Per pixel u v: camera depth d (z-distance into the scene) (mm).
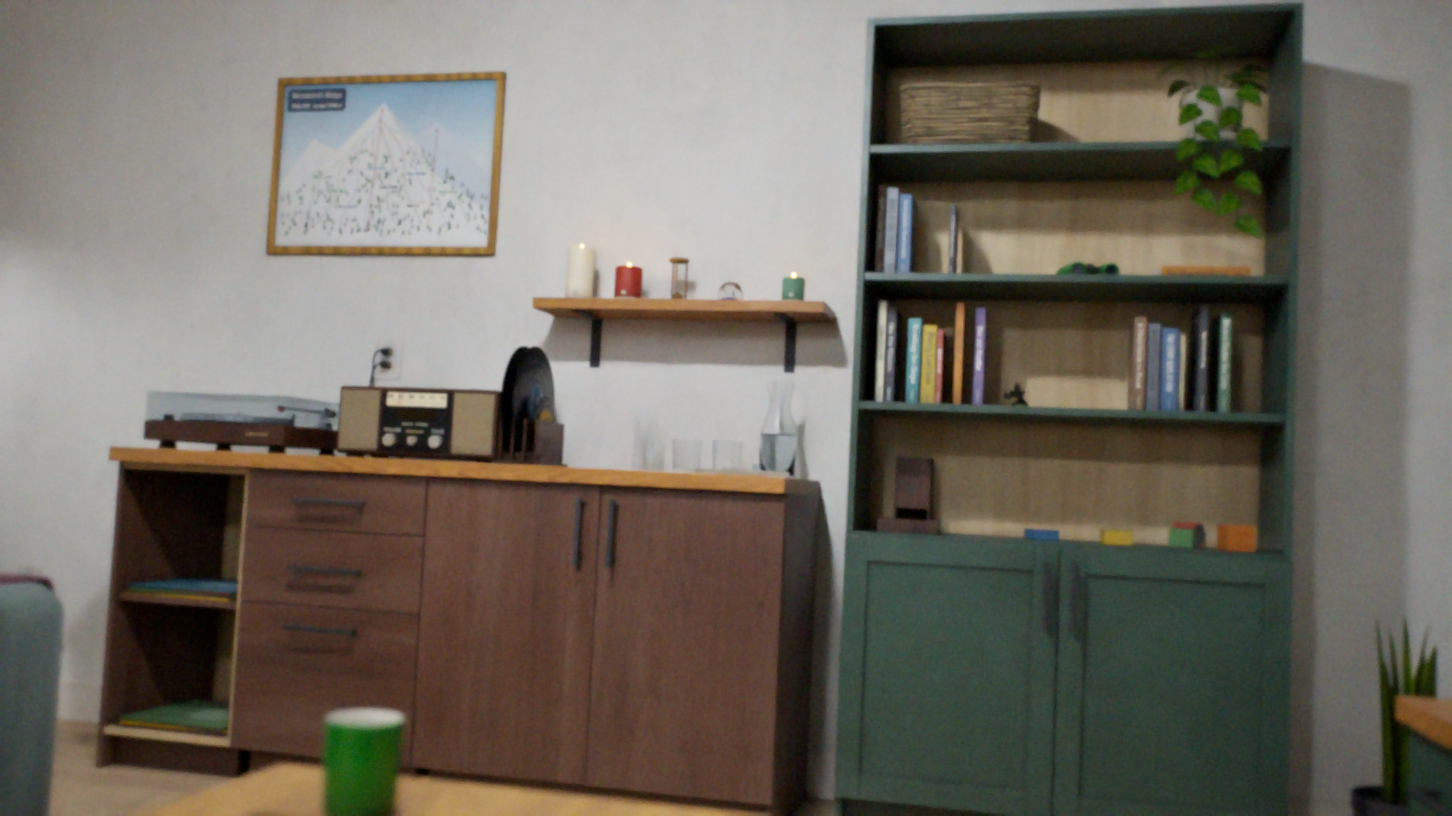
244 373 3899
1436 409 3142
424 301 3779
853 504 3094
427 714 3135
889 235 3229
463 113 3781
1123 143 3021
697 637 2996
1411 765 2100
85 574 3977
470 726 3108
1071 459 3297
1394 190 3198
